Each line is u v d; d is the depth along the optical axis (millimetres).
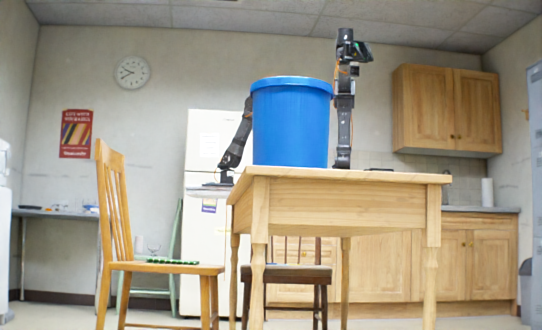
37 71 4869
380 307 4460
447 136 4918
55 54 4908
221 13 4741
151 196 4863
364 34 5098
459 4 4314
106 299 2030
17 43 4337
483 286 4523
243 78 5088
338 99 2496
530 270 3902
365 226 1661
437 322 4283
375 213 1668
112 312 4342
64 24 4942
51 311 4058
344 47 2167
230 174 2539
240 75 5089
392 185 1685
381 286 4417
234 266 2591
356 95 5197
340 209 1657
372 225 1663
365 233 2156
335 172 1629
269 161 1915
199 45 5078
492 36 4901
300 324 4149
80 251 4730
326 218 1649
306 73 5165
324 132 1964
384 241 4465
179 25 5015
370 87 5224
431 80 4965
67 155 4813
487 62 5291
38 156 4782
